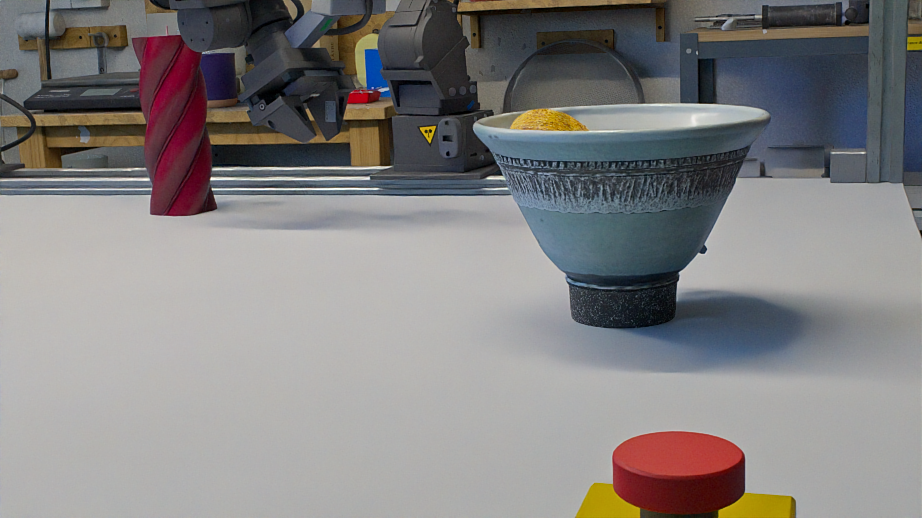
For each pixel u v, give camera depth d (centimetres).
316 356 78.8
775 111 261.4
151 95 136.6
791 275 95.7
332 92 126.2
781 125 261.7
